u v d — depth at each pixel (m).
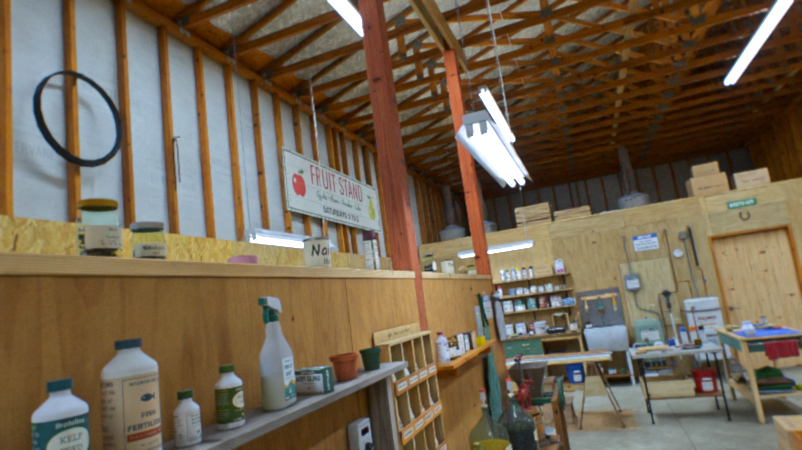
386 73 2.847
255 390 1.325
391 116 2.805
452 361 2.686
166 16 4.403
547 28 5.683
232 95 4.911
